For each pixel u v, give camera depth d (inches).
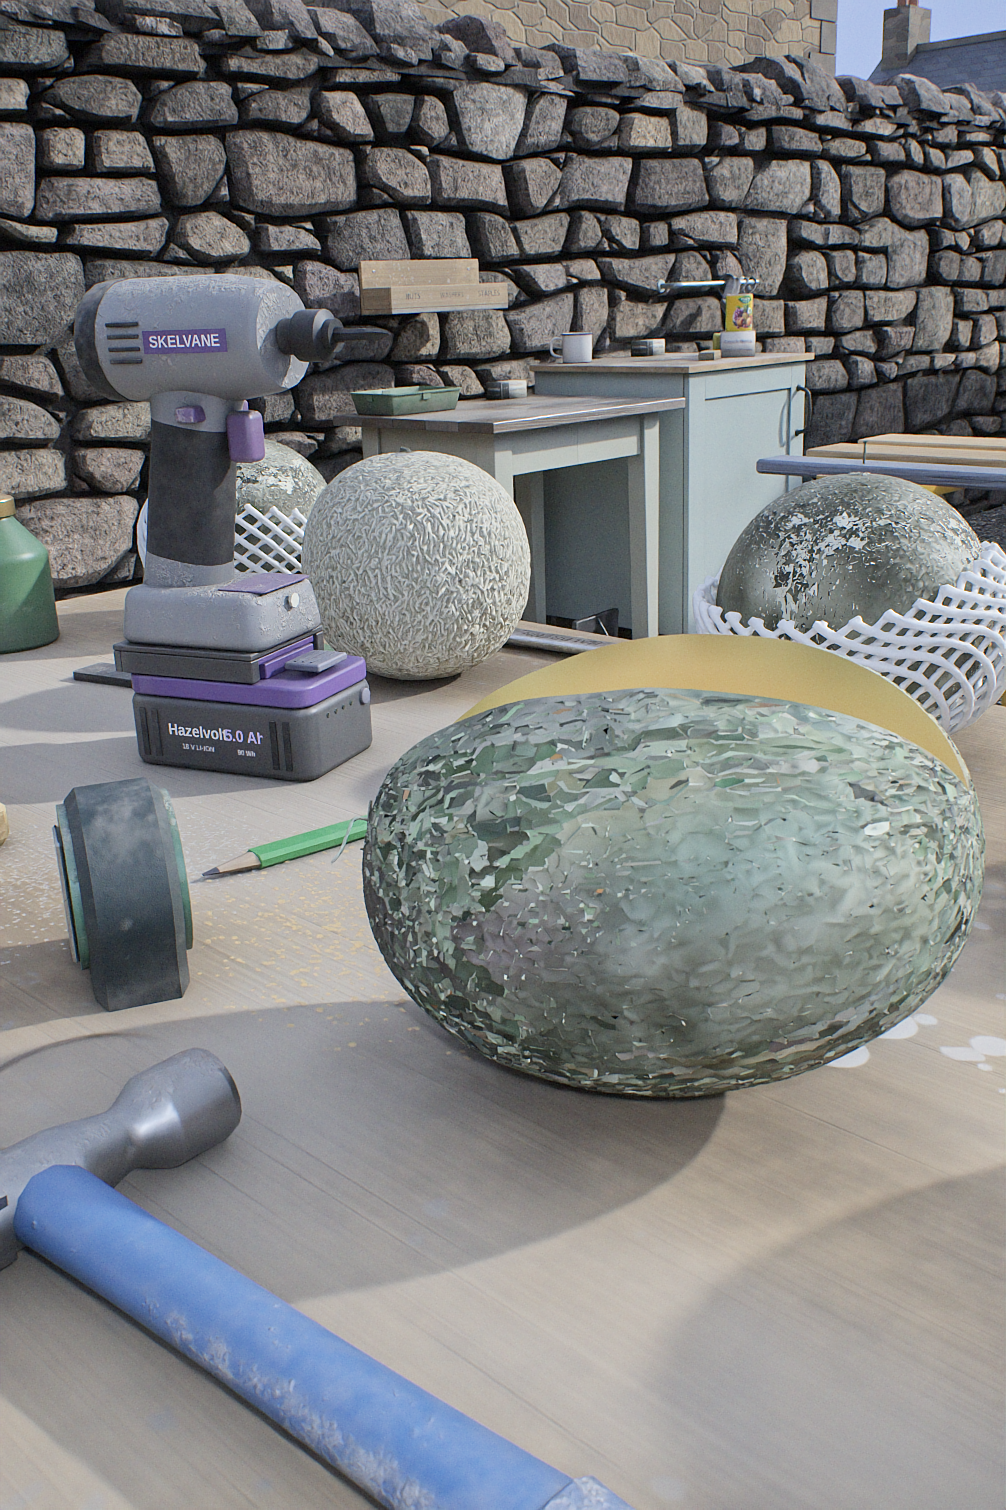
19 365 118.63
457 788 15.24
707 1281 13.89
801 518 27.35
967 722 28.32
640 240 174.74
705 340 188.86
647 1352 12.99
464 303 143.81
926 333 225.61
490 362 161.05
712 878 13.82
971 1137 16.02
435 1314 13.59
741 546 28.46
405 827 15.75
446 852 15.11
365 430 139.80
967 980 19.58
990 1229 14.47
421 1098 17.26
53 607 41.71
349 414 139.98
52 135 116.76
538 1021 14.99
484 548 33.53
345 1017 19.29
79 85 117.43
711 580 30.48
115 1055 18.56
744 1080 15.26
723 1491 11.46
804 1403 12.33
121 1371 13.03
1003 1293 13.55
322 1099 17.33
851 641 26.16
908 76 212.66
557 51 160.53
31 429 120.31
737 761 14.03
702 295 186.60
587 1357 12.96
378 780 28.71
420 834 15.51
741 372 150.57
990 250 241.10
